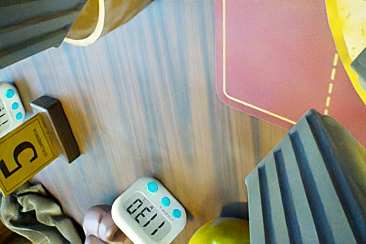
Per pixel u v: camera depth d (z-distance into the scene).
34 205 0.676
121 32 0.349
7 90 0.531
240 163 0.348
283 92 0.273
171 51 0.325
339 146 0.069
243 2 0.254
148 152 0.428
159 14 0.311
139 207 0.425
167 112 0.371
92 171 0.538
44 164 0.510
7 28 0.057
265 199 0.076
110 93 0.411
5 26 0.056
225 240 0.345
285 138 0.084
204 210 0.423
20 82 0.526
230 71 0.292
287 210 0.067
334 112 0.257
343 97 0.247
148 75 0.359
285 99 0.275
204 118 0.345
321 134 0.073
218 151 0.357
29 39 0.068
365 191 0.057
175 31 0.310
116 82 0.394
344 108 0.251
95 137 0.481
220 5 0.266
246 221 0.369
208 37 0.294
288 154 0.078
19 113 0.556
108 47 0.372
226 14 0.267
